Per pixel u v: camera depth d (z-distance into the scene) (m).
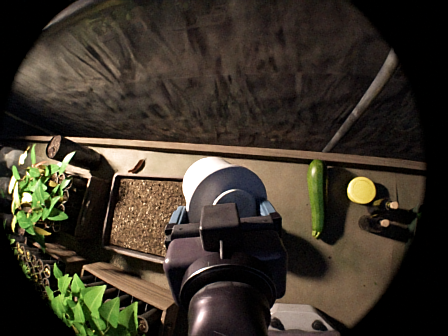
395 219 0.413
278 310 0.401
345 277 0.417
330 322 0.389
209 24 1.878
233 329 0.086
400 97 1.173
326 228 0.461
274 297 0.125
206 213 0.155
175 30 2.012
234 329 0.086
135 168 0.671
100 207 0.650
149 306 0.518
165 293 0.498
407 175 0.430
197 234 0.164
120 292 0.494
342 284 0.414
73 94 2.258
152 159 0.668
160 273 0.548
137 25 2.063
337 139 0.559
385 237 0.412
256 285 0.121
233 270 0.117
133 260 0.587
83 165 0.668
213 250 0.141
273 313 0.399
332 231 0.455
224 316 0.091
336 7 1.533
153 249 0.524
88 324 0.414
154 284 0.536
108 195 0.677
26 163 0.906
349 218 0.451
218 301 0.099
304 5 1.633
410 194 0.415
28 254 0.543
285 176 0.526
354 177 0.470
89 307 0.346
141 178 0.611
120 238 0.565
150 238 0.535
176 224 0.195
